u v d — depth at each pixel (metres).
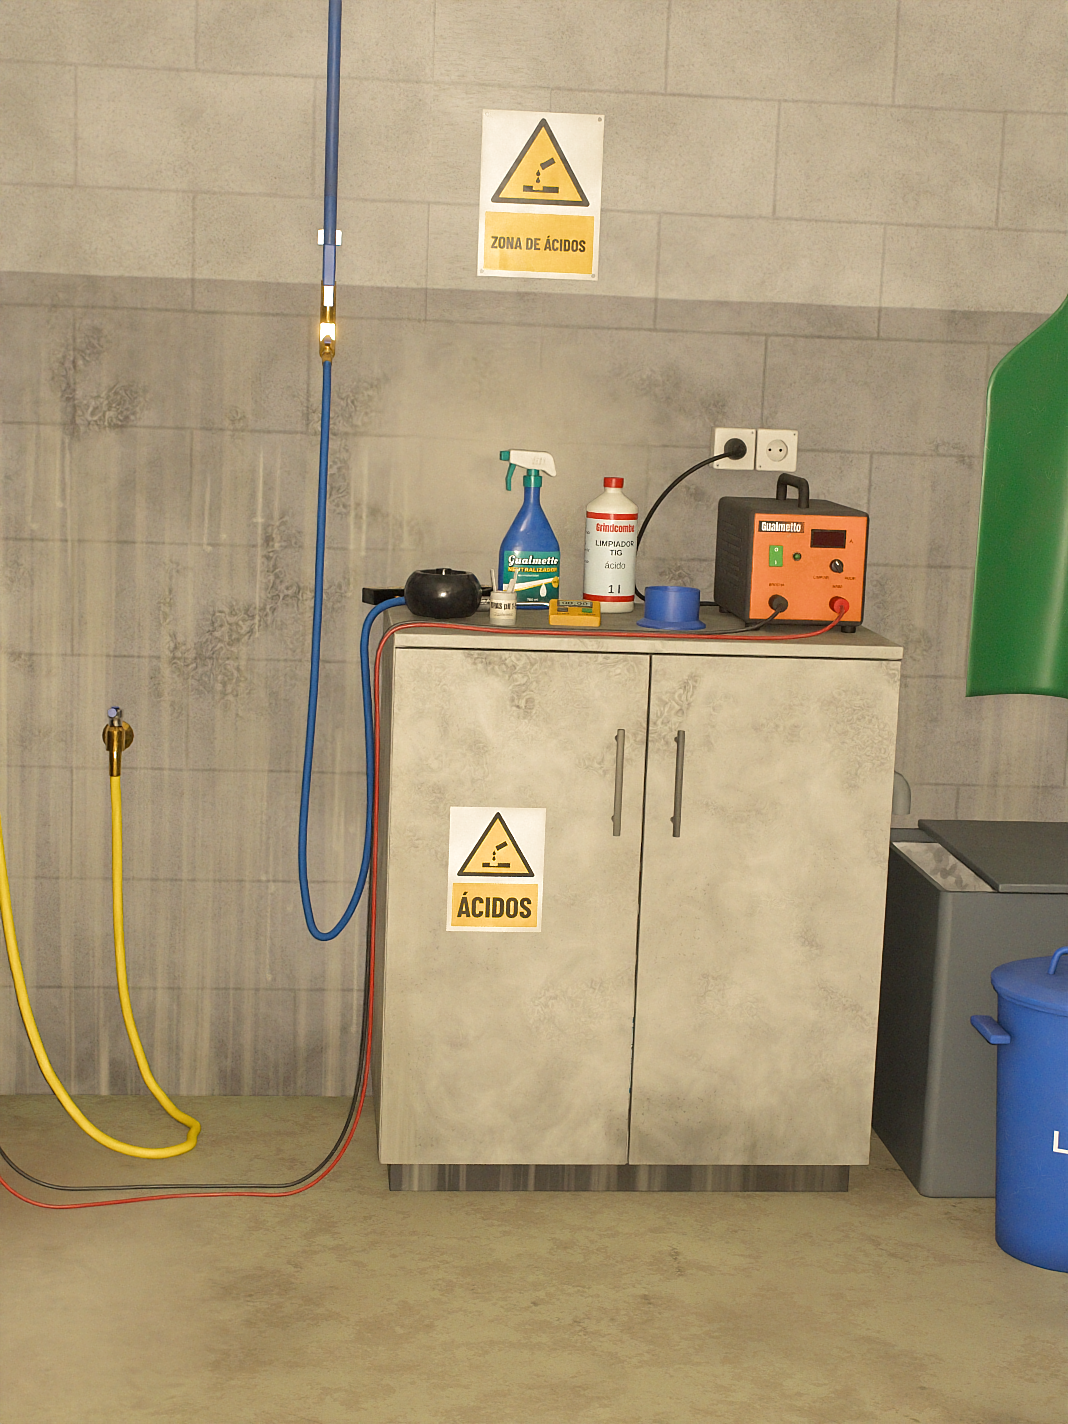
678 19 3.898
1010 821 4.173
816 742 3.592
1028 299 4.036
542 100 3.899
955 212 3.998
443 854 3.563
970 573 4.107
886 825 3.625
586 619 3.680
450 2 3.858
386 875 3.598
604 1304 3.292
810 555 3.676
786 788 3.599
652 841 3.592
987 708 4.151
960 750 4.159
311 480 3.966
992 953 3.696
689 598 3.687
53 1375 3.001
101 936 4.062
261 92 3.852
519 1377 3.048
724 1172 3.747
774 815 3.604
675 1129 3.674
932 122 3.969
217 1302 3.247
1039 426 4.026
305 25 3.841
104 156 3.844
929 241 4.002
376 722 3.542
